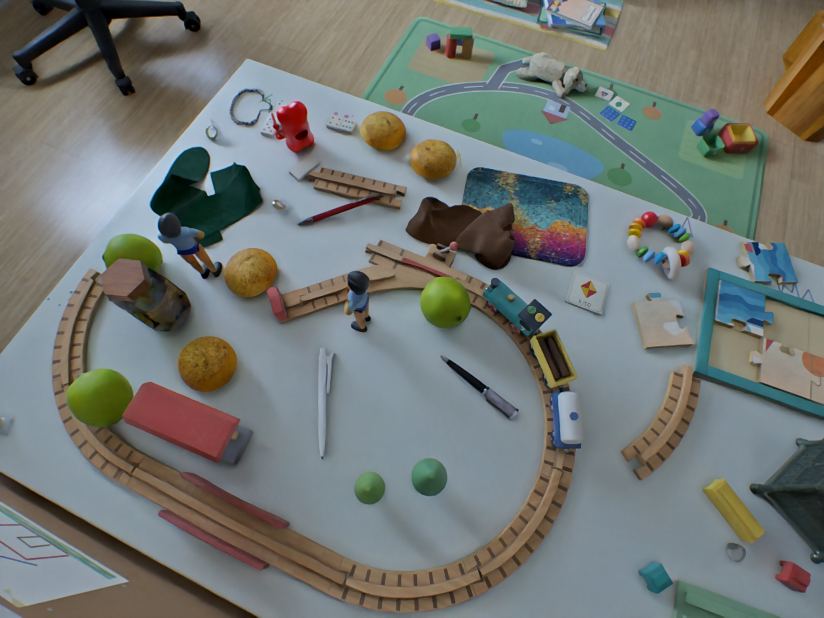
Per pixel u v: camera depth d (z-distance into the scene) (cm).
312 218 70.3
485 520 55.3
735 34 179.2
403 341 64.0
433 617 51.2
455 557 53.6
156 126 151.7
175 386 60.5
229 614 51.9
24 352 61.7
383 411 60.1
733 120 160.3
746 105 163.9
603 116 158.4
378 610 50.6
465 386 61.7
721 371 62.5
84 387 53.4
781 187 149.6
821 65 141.1
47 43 152.6
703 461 58.7
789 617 52.0
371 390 61.1
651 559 54.1
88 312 63.3
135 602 44.3
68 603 38.4
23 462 56.2
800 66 146.4
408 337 64.2
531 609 51.8
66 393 58.3
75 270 66.7
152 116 153.3
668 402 60.7
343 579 51.2
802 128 156.2
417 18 175.9
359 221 71.5
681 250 69.1
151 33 169.3
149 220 70.4
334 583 51.4
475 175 75.3
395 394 61.0
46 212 137.4
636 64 170.3
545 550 54.2
